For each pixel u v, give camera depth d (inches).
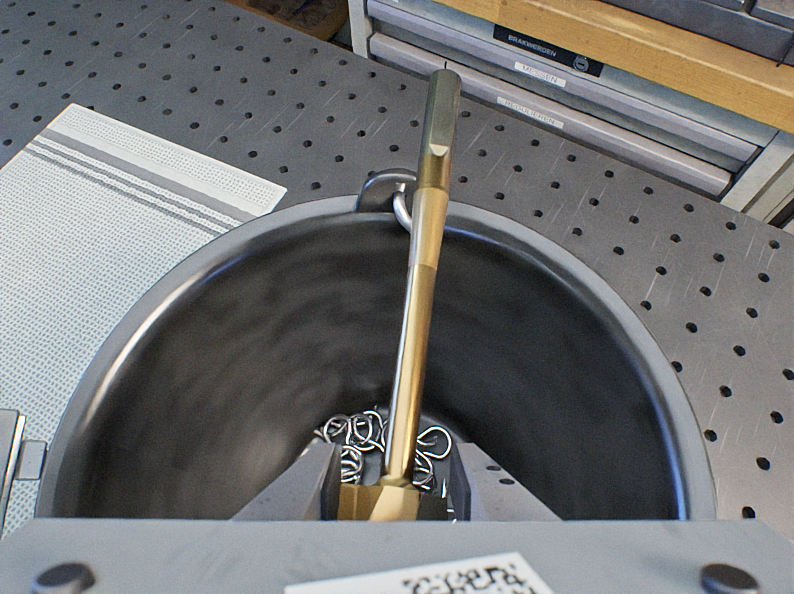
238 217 24.74
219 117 28.04
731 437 19.66
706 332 21.69
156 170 26.22
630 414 10.79
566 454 13.59
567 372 12.63
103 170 26.29
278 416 16.99
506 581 2.38
